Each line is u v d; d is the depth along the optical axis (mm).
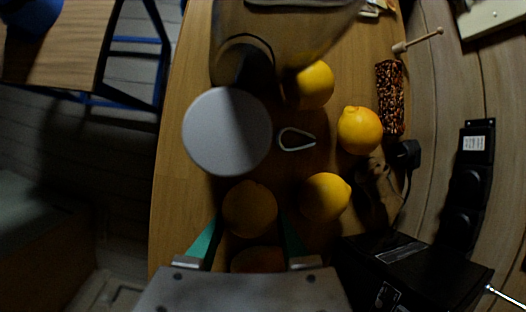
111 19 410
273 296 84
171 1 1196
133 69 1121
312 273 98
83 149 1032
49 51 372
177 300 83
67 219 719
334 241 246
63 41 379
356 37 287
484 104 177
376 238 219
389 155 259
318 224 246
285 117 257
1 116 953
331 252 243
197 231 228
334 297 74
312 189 205
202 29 258
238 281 100
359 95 275
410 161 243
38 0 305
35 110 1008
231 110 137
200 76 251
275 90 260
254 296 86
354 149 218
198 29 257
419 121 330
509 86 121
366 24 294
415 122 341
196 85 249
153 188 231
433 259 126
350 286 177
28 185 825
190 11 259
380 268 147
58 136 1016
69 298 563
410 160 240
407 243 187
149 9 696
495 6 120
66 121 1035
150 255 216
